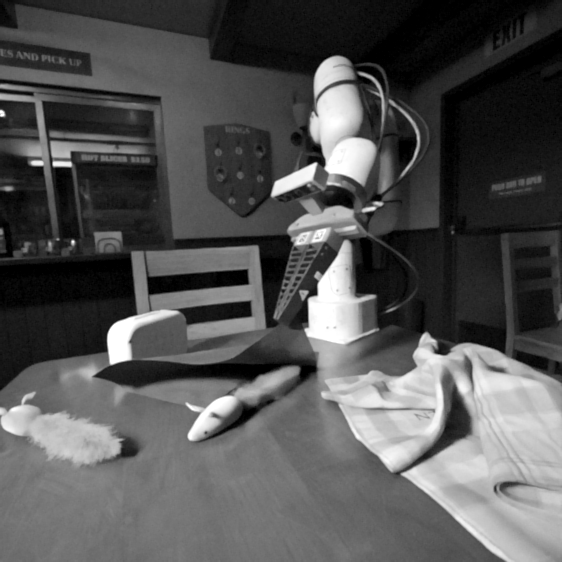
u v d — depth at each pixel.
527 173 2.080
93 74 1.926
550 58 1.909
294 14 1.955
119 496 0.257
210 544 0.211
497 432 0.264
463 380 0.319
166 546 0.211
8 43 1.768
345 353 0.561
